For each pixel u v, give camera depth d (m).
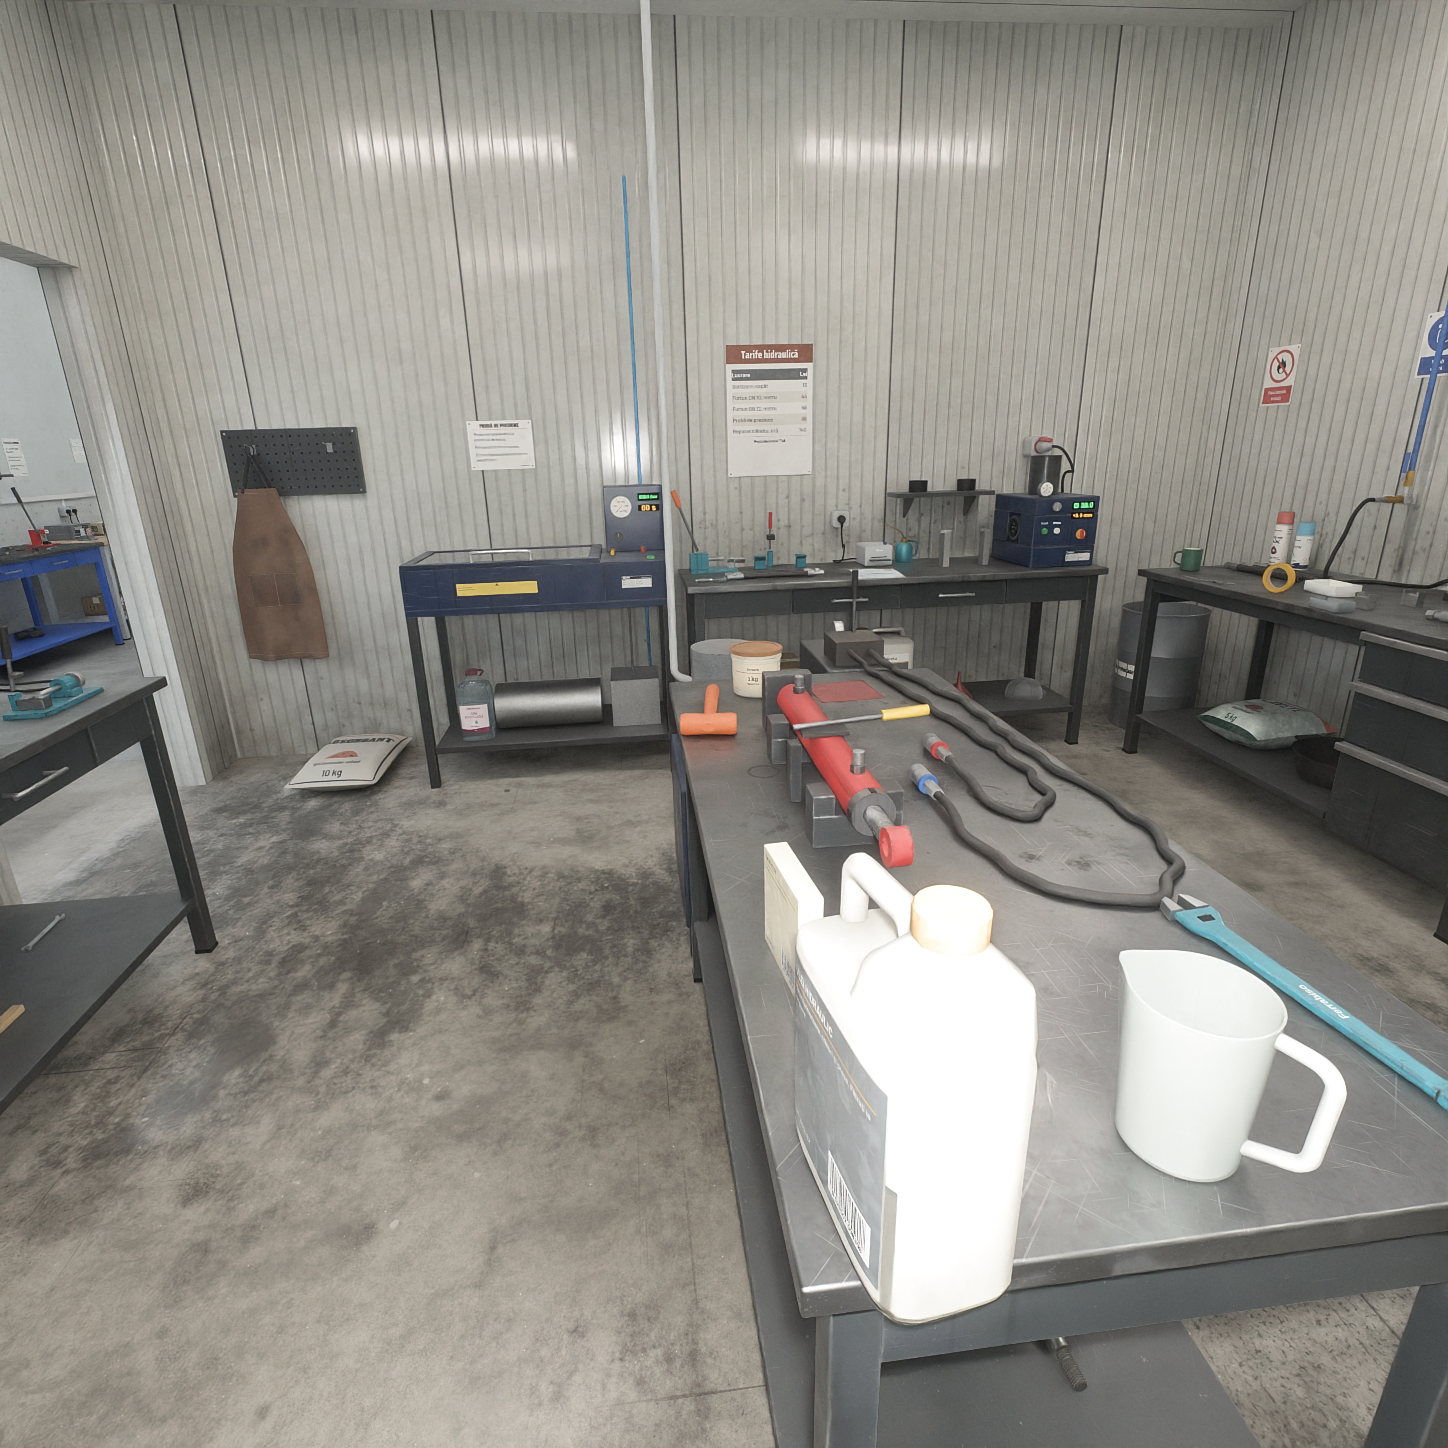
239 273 3.475
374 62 3.297
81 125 3.178
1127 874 1.107
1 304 6.584
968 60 3.525
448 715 4.184
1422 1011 2.093
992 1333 0.667
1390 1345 1.332
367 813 3.444
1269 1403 1.258
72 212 3.093
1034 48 3.538
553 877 2.881
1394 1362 0.799
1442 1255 0.700
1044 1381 1.119
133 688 2.174
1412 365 3.050
